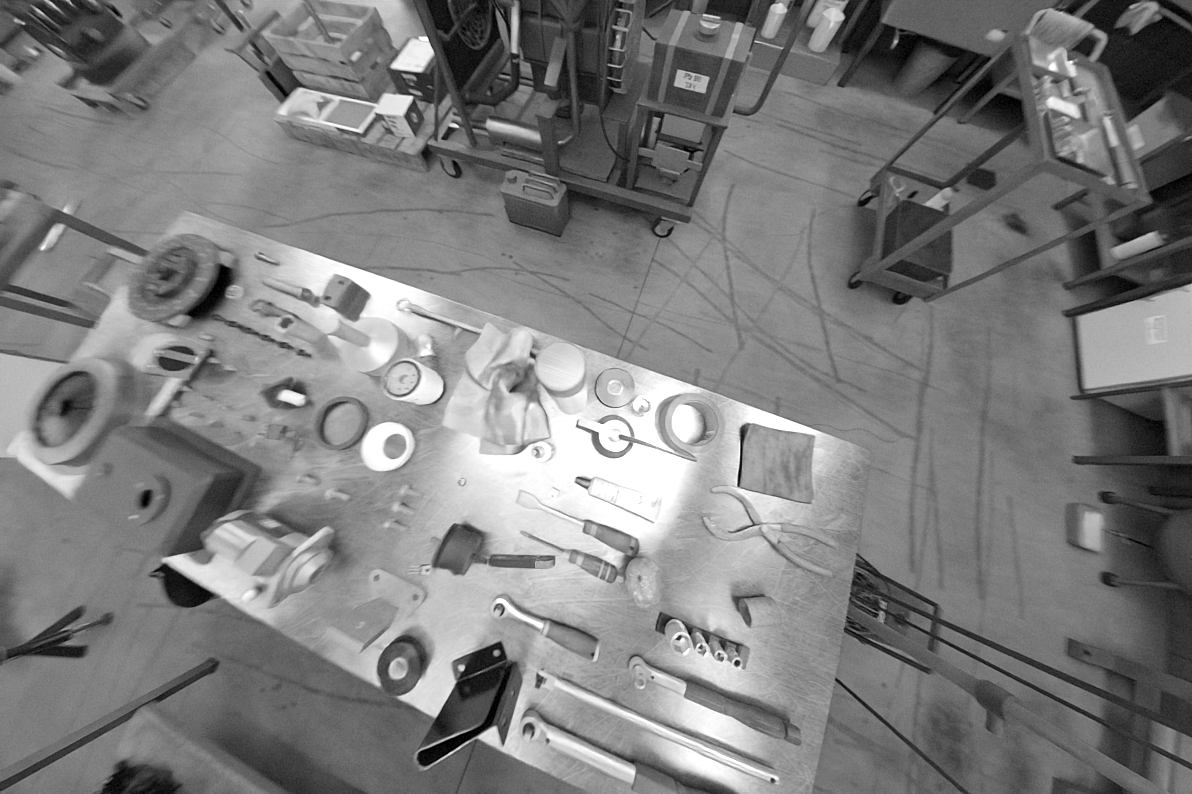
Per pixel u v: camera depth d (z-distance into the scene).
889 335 1.481
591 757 0.414
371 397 0.578
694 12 2.082
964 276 1.562
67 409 0.586
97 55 1.845
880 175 1.506
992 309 1.509
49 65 2.349
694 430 0.550
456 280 1.609
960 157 1.784
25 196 0.998
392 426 0.560
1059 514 1.245
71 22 1.724
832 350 1.467
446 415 0.548
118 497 0.471
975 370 1.426
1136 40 1.430
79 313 1.395
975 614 1.160
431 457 0.547
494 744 0.436
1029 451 1.319
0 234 0.940
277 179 1.835
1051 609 1.151
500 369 0.545
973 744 1.044
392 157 1.774
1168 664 1.060
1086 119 0.834
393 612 0.460
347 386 0.585
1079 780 0.986
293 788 1.062
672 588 0.486
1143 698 0.934
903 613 0.915
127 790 0.803
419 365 0.501
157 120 2.039
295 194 1.797
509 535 0.511
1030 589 1.174
